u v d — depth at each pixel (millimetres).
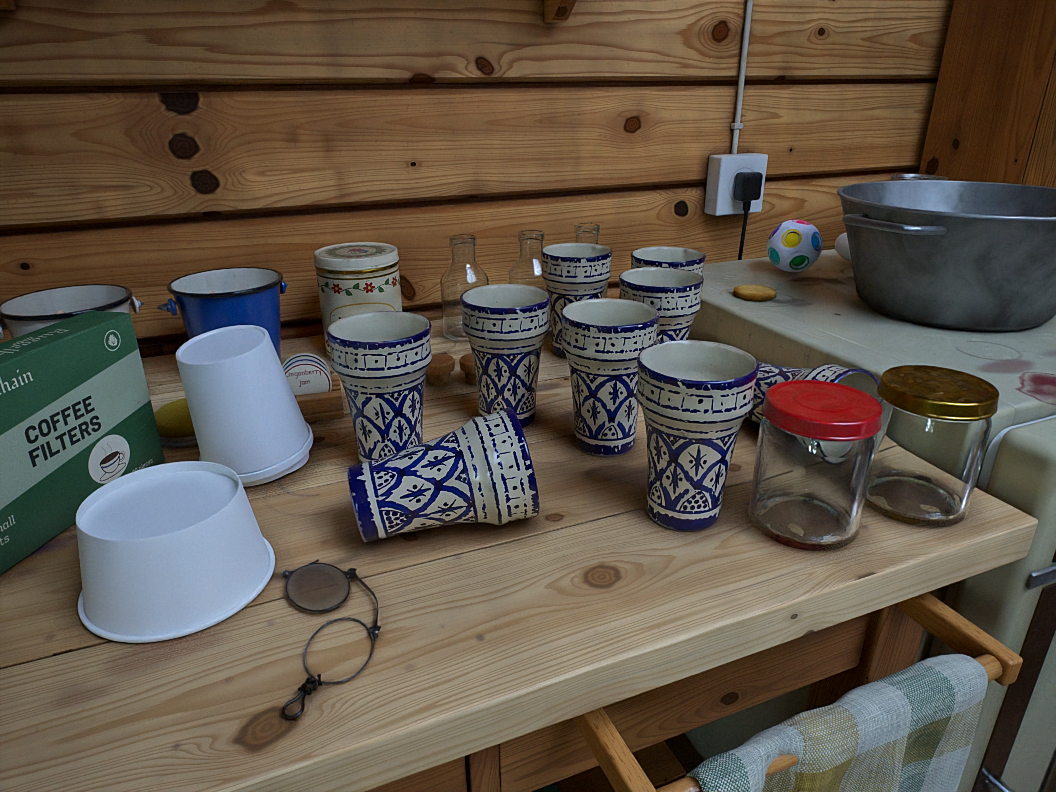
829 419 447
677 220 1072
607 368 561
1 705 366
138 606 402
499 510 475
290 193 851
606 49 934
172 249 825
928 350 691
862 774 452
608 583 451
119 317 540
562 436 640
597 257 762
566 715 392
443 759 368
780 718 861
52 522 497
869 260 775
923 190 893
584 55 926
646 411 477
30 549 481
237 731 350
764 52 1025
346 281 771
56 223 775
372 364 522
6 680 382
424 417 679
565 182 981
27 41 707
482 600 438
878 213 732
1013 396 589
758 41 1015
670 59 973
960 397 477
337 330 562
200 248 835
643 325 549
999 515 518
